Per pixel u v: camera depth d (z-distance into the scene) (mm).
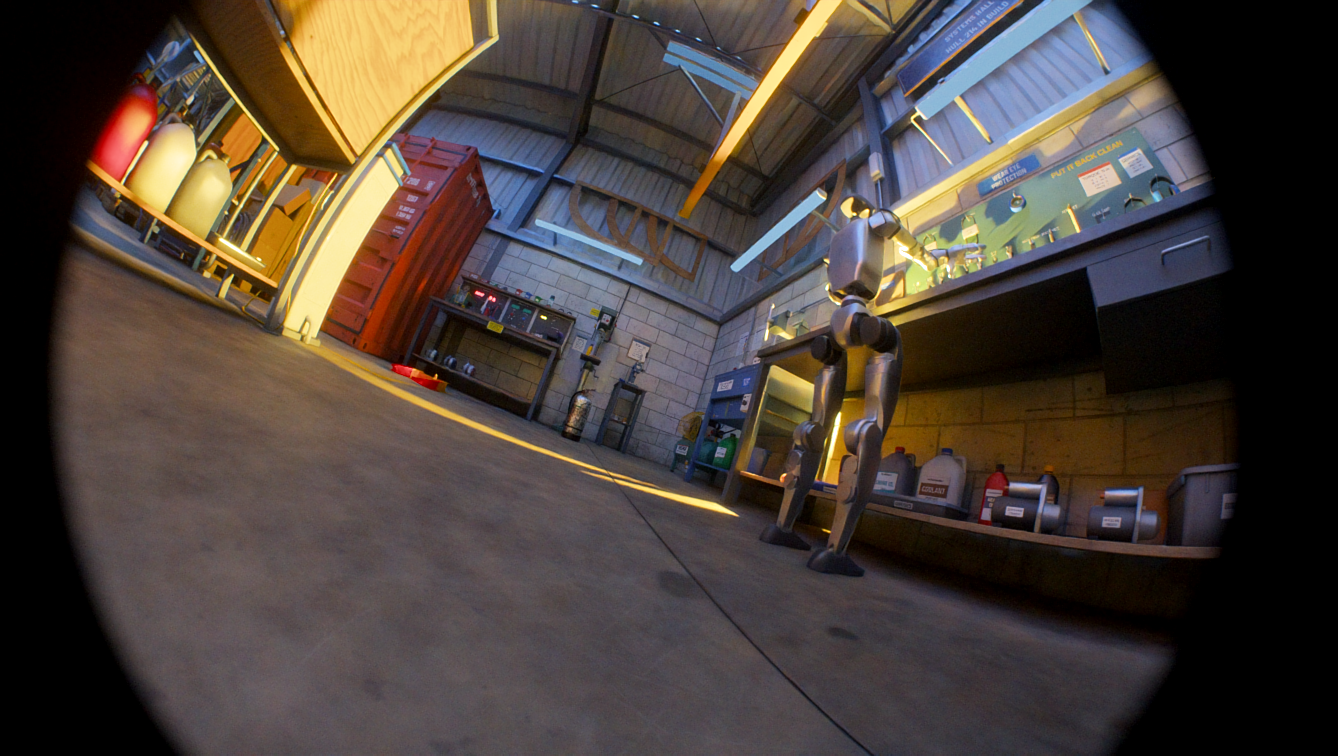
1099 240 213
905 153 1929
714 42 2808
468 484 492
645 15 2740
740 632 286
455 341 3785
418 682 100
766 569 572
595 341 4043
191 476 81
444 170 2738
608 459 2173
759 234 4990
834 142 3184
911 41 1664
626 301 4411
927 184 1408
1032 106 608
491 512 417
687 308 4608
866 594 489
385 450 437
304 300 978
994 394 912
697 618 303
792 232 3773
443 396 1906
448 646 140
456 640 149
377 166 1077
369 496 270
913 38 1583
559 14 2804
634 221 4554
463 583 220
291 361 593
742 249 5262
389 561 191
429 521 298
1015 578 549
